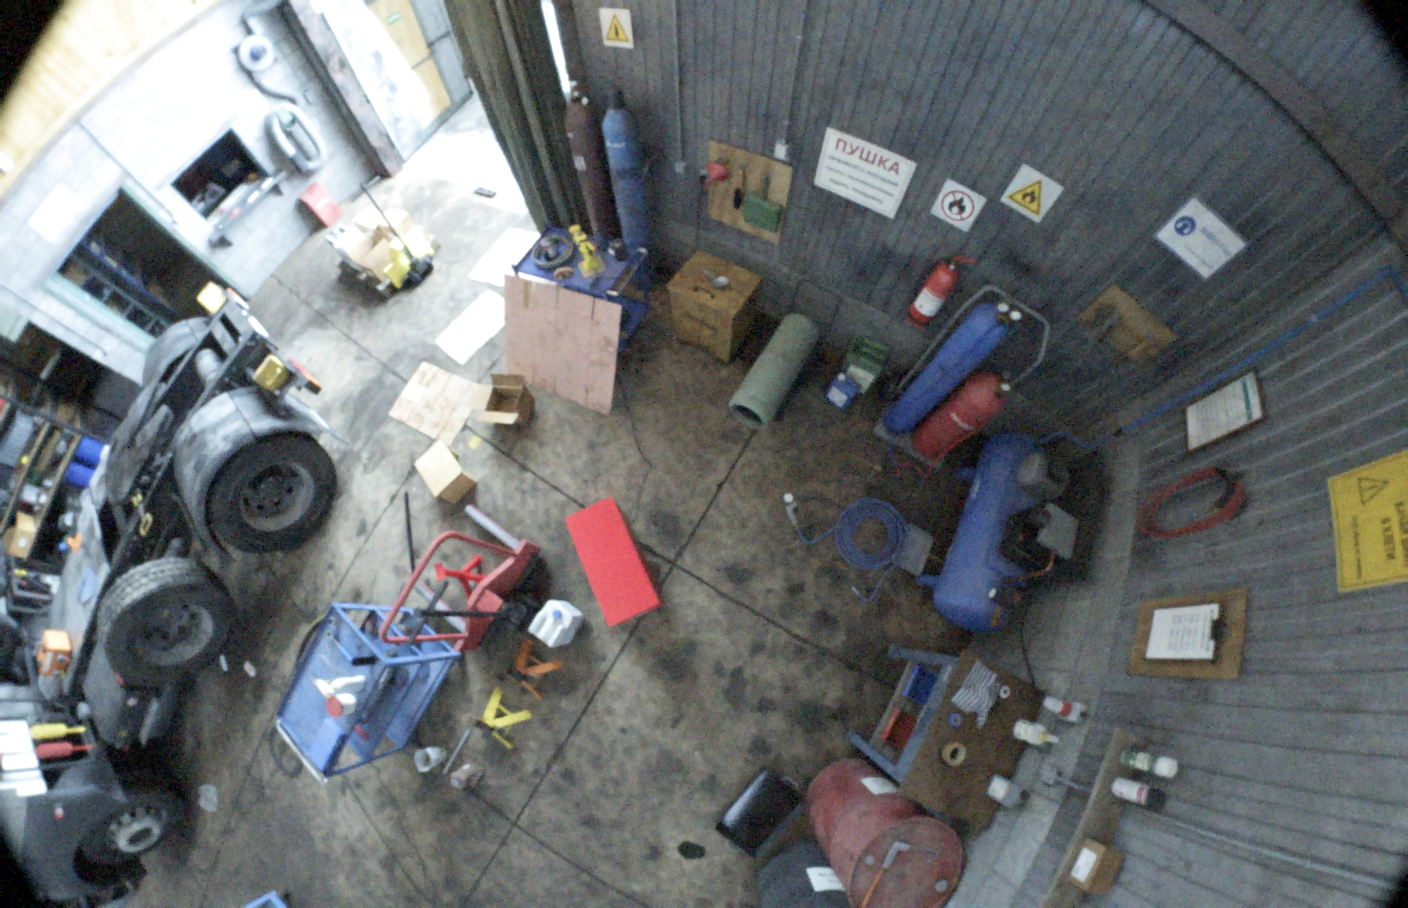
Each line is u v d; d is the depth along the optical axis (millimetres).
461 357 3100
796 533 2710
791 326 2580
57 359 2285
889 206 1921
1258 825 430
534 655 2393
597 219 2809
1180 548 1206
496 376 2775
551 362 2836
